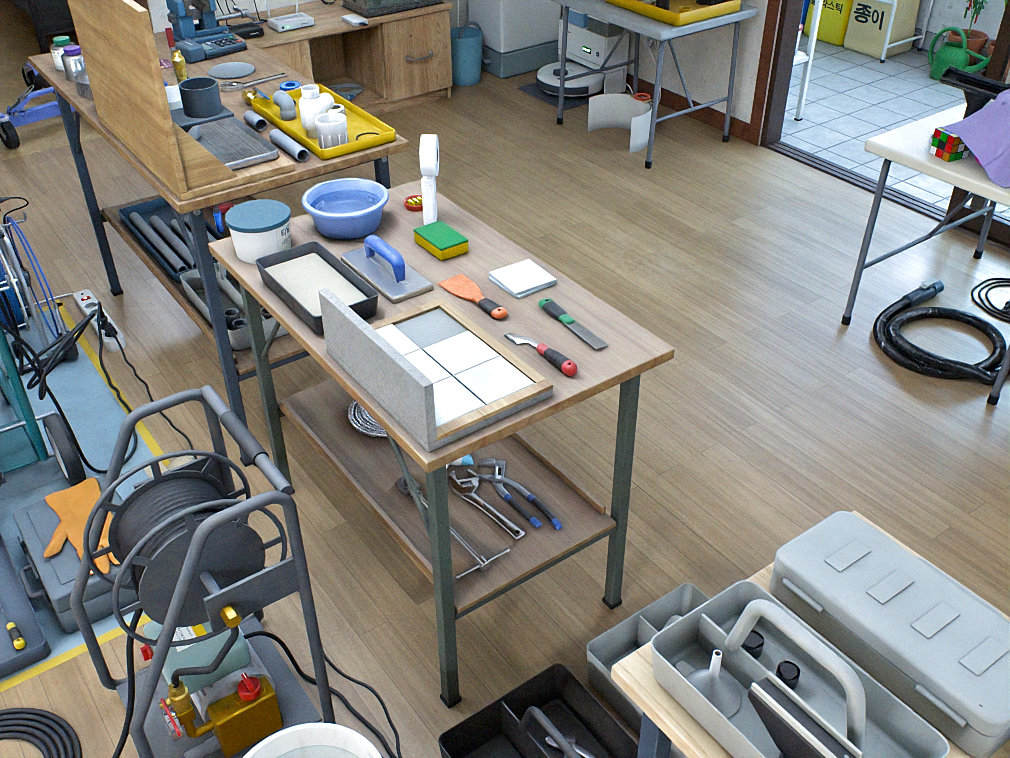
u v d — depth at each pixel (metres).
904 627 1.134
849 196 3.932
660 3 3.963
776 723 1.022
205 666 1.690
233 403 2.521
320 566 2.355
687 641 1.186
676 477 2.601
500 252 2.113
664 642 1.155
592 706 1.941
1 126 4.320
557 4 5.007
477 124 4.556
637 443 2.714
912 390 2.901
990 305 3.274
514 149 4.324
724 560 2.363
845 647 1.180
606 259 3.537
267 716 1.881
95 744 1.975
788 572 1.218
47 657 2.146
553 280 1.993
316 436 2.277
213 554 1.699
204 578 1.694
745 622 1.089
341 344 1.735
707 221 3.768
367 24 4.266
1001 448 2.689
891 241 3.631
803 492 2.552
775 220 3.771
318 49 4.704
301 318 1.895
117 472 1.790
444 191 3.991
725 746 1.078
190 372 2.994
